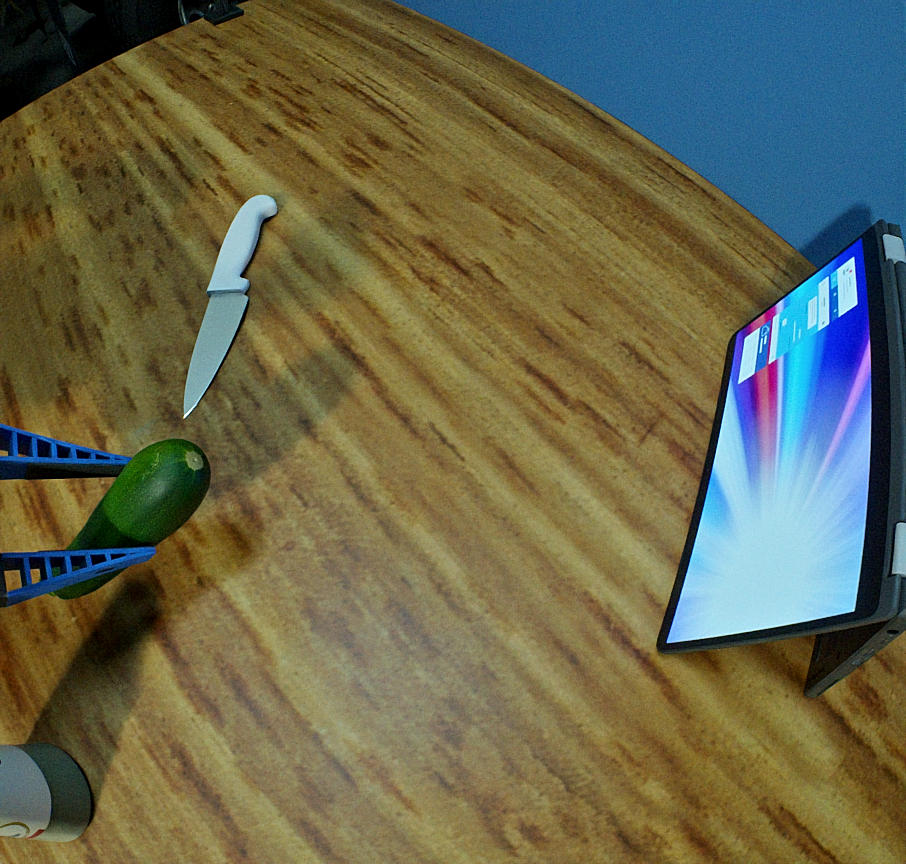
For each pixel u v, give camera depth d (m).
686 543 0.444
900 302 0.324
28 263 0.586
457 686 0.395
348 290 0.561
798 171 0.554
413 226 0.605
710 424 0.501
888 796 0.333
